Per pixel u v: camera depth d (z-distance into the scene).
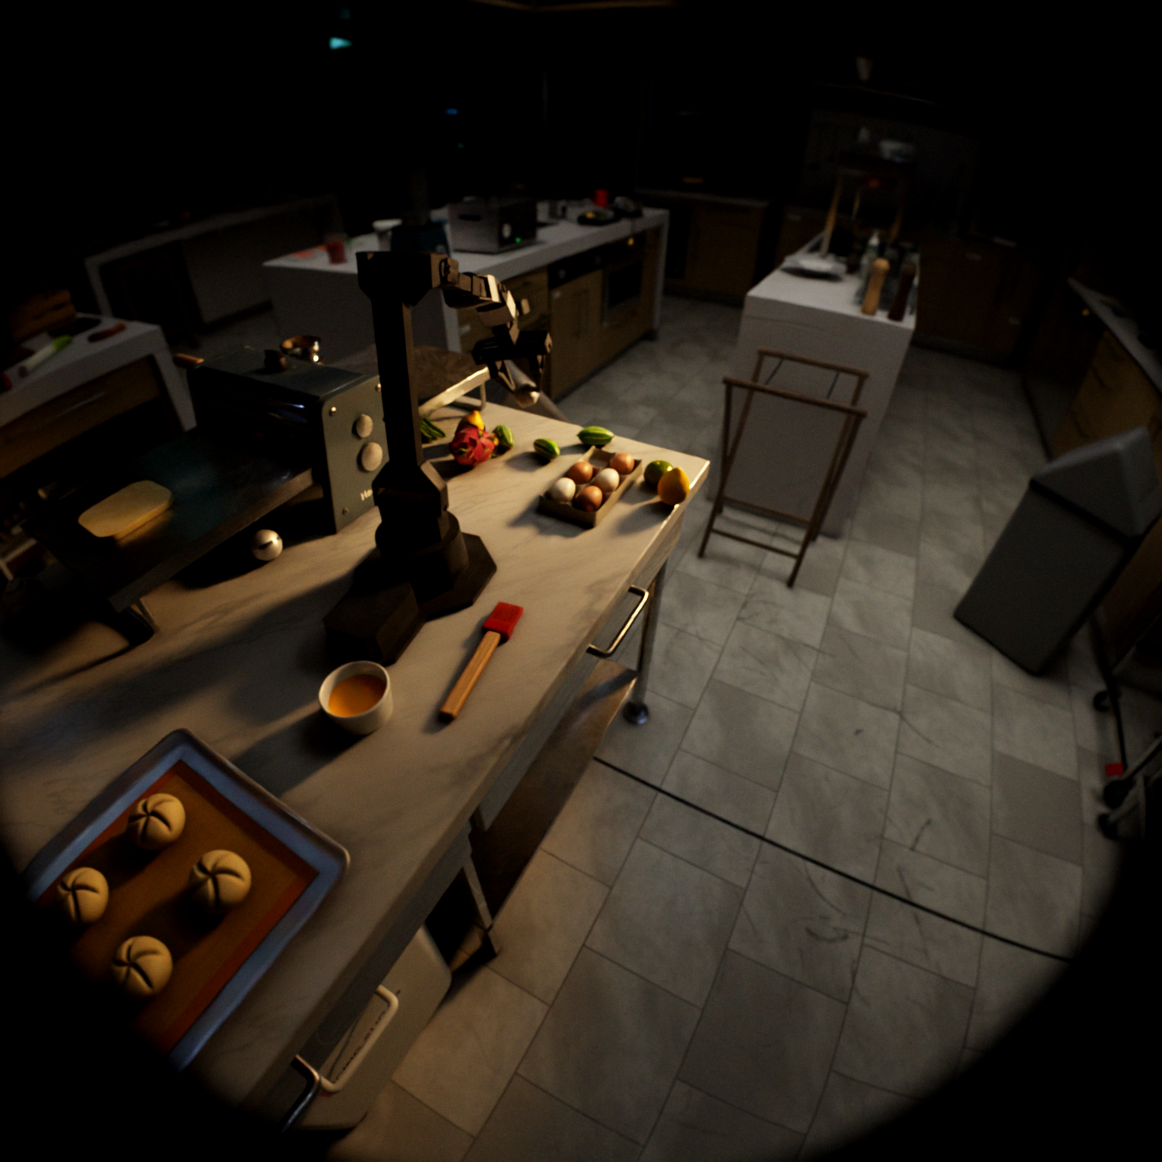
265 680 0.699
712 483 2.522
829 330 1.908
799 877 1.337
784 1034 1.077
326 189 6.820
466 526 0.951
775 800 1.496
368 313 2.299
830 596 2.109
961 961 1.159
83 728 0.630
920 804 1.474
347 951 0.471
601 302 3.300
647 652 1.483
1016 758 1.570
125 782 0.568
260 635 0.757
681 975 1.176
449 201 6.088
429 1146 0.914
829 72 3.886
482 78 5.188
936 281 4.020
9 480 1.782
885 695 1.760
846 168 2.106
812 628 1.983
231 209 4.194
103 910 0.455
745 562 2.255
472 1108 0.976
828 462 2.199
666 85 4.528
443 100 5.511
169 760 0.603
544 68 4.874
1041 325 3.712
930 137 3.824
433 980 0.956
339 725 0.625
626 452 1.149
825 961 1.187
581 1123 0.960
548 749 1.361
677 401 3.401
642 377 3.677
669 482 0.961
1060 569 1.615
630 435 3.060
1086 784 1.485
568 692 0.855
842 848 1.390
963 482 2.773
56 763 0.590
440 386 1.107
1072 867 1.299
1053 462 1.607
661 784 1.532
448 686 0.699
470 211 2.319
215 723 0.648
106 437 2.084
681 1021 1.105
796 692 1.770
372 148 7.949
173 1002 0.416
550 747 1.365
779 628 1.981
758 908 1.284
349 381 0.874
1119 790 1.390
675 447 2.965
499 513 0.981
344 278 2.245
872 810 1.466
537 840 1.193
